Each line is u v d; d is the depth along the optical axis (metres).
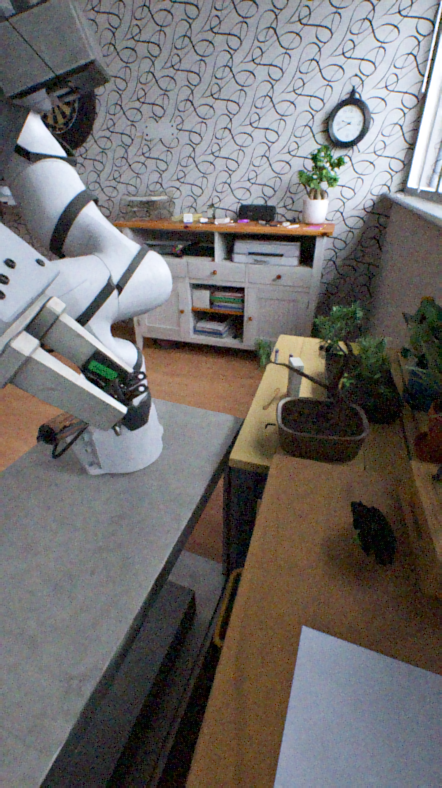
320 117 2.176
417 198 1.653
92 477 0.676
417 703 0.295
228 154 2.419
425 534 0.386
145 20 2.176
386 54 1.950
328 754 0.269
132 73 2.338
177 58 2.229
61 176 0.535
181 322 2.668
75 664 0.416
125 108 2.454
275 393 0.835
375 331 2.205
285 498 0.488
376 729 0.281
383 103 2.059
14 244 0.220
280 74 2.126
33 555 0.536
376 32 1.917
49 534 0.568
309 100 2.150
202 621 1.010
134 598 0.483
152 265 0.577
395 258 1.891
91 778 0.669
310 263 2.353
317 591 0.378
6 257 0.203
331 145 2.231
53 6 0.131
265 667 0.319
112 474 0.683
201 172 2.523
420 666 0.319
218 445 0.758
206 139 2.411
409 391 0.789
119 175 2.694
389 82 2.005
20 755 0.347
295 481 0.515
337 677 0.312
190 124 2.393
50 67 0.140
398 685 0.306
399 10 1.849
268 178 2.423
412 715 0.288
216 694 0.302
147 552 0.542
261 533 0.440
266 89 2.182
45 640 0.437
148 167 2.607
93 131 2.588
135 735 0.758
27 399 2.279
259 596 0.374
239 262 2.348
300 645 0.333
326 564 0.405
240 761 0.266
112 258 0.542
